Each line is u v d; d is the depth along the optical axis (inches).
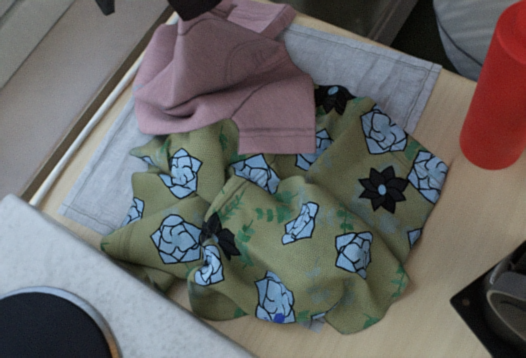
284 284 16.19
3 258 16.60
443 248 17.05
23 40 25.67
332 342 16.60
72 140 24.57
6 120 24.97
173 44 19.72
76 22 26.53
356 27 50.99
